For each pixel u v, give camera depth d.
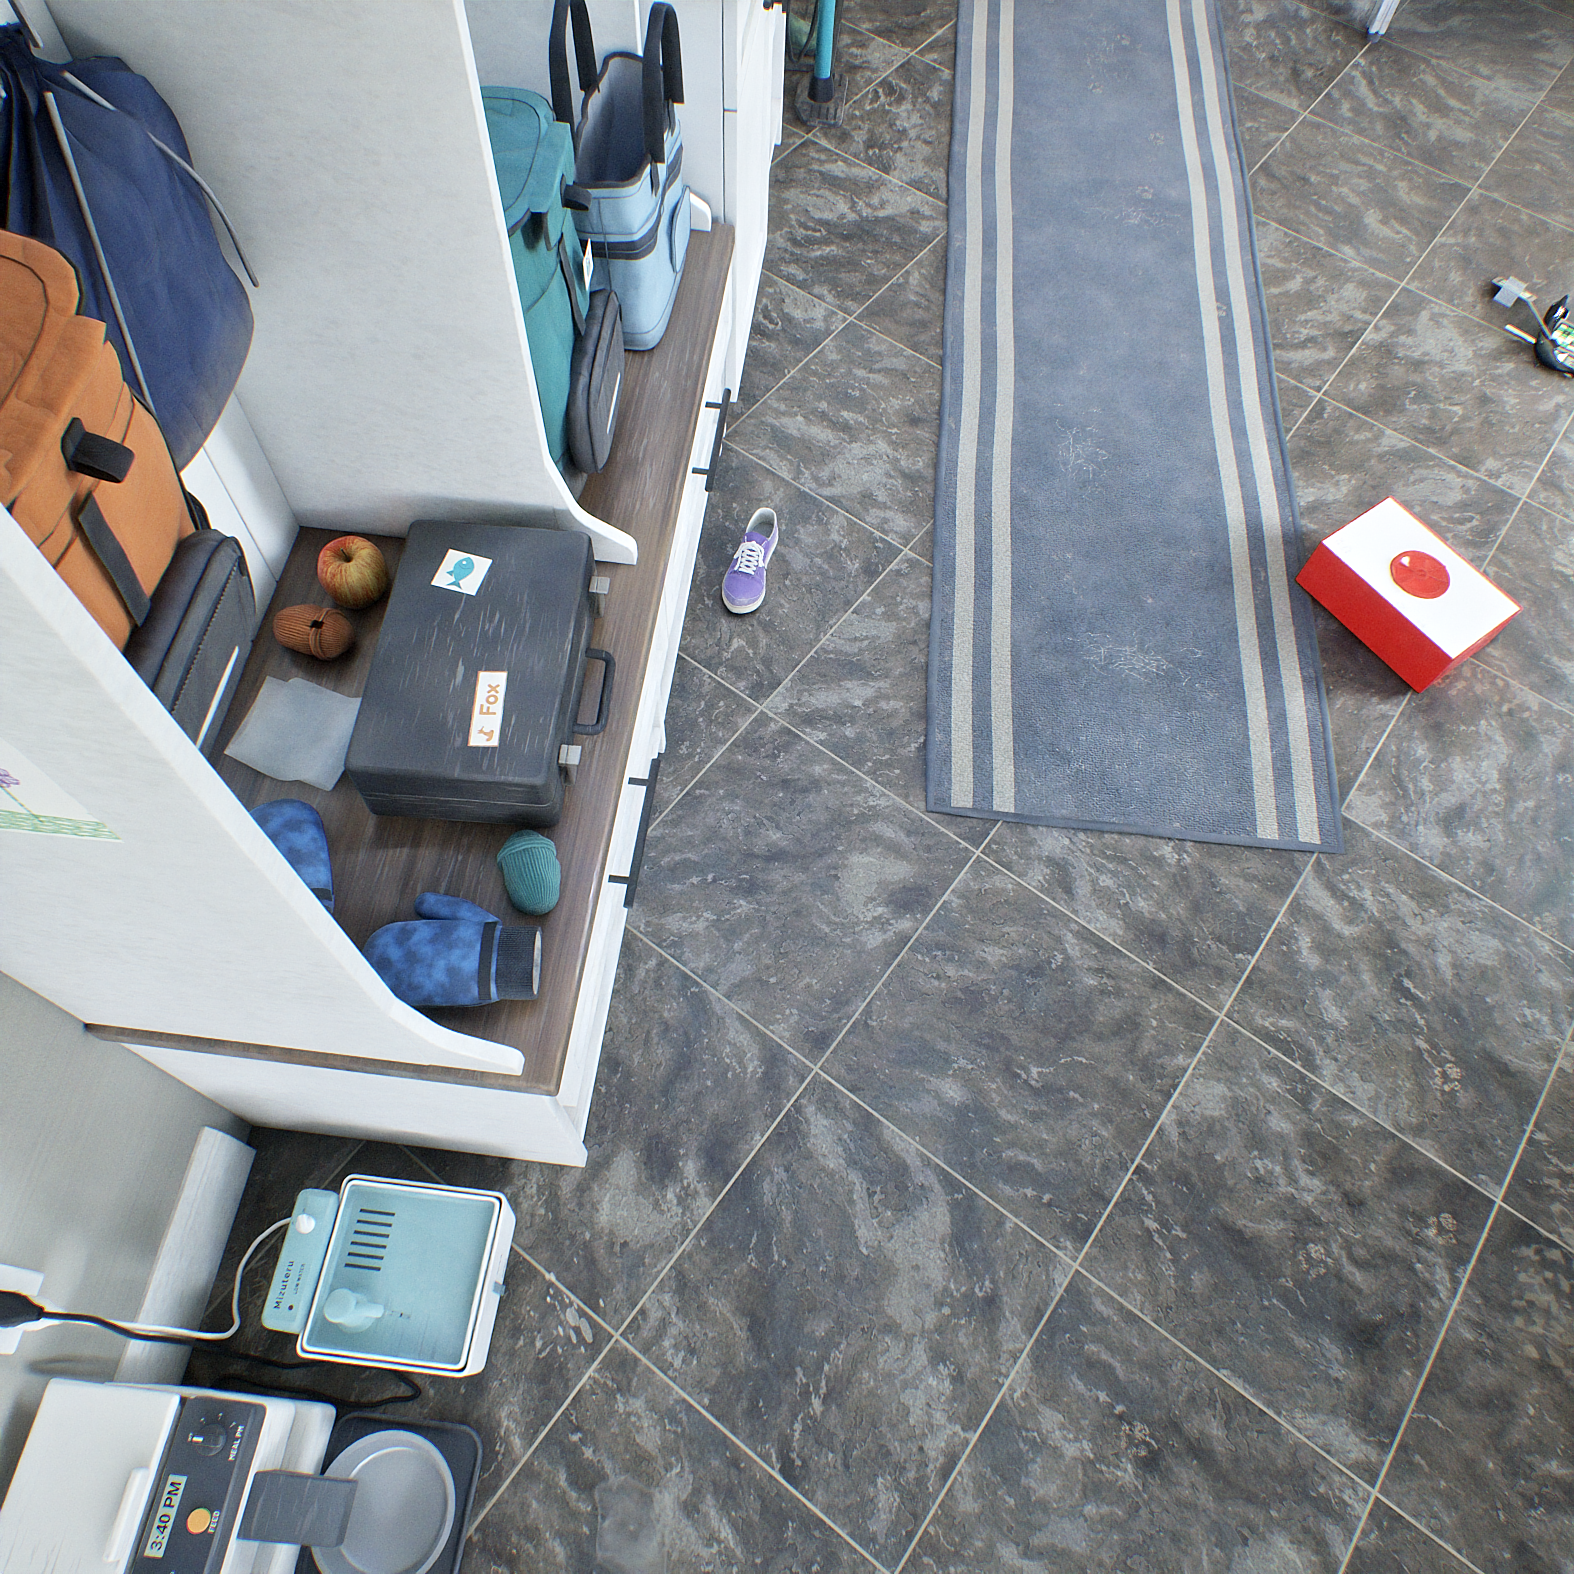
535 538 1.319
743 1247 1.500
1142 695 1.928
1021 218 2.497
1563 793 1.878
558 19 1.327
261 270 1.110
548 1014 1.167
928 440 2.184
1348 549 1.952
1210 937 1.733
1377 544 1.961
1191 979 1.700
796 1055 1.621
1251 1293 1.501
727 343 1.860
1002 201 2.521
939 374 2.268
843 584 2.015
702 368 1.606
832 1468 1.388
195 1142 1.397
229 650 0.937
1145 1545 1.365
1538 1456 1.427
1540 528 2.147
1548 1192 1.578
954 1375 1.441
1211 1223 1.540
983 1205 1.538
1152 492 2.142
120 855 0.735
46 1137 1.106
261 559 1.354
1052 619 1.994
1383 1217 1.553
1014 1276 1.498
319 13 0.893
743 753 1.847
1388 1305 1.501
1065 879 1.767
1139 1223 1.536
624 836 1.411
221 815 0.671
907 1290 1.484
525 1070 1.139
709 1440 1.396
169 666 0.828
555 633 1.259
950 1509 1.373
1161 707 1.918
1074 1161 1.570
